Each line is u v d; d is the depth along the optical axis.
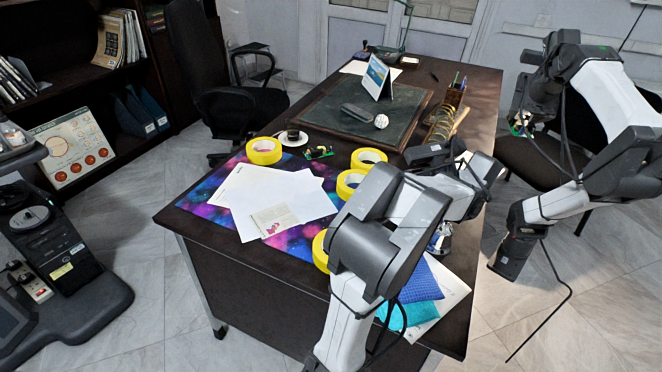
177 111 2.479
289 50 3.334
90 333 1.339
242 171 1.056
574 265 1.751
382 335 0.453
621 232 1.953
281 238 0.849
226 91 1.589
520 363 1.352
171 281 1.581
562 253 1.811
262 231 0.863
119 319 1.427
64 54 1.938
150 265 1.645
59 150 1.885
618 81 0.552
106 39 2.014
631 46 2.176
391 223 0.909
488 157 0.561
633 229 1.977
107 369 1.274
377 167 0.363
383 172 0.358
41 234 1.224
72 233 1.320
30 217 1.236
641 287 1.660
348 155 1.155
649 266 1.766
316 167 1.089
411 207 0.331
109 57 2.014
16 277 1.447
